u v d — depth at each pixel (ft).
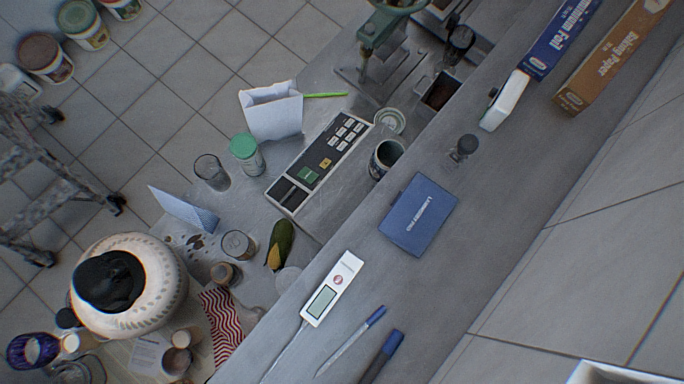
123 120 7.382
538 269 1.793
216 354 3.714
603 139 2.246
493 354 1.575
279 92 3.485
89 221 6.968
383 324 2.021
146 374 3.673
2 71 6.916
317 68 4.365
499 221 2.139
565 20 2.227
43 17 7.125
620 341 1.004
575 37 2.204
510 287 1.932
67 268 6.789
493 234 2.124
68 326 3.481
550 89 2.311
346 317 2.027
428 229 2.069
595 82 2.146
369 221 2.135
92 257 2.798
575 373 1.080
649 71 2.343
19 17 6.792
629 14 2.240
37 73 7.076
